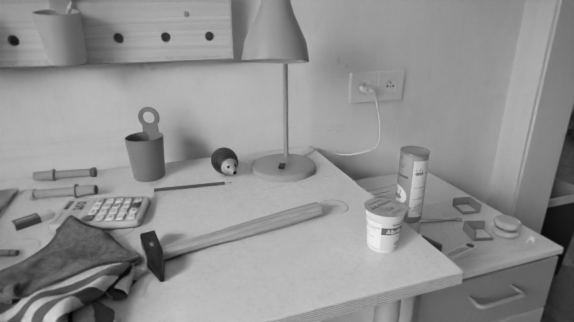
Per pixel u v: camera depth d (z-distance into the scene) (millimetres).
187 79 901
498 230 823
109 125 880
